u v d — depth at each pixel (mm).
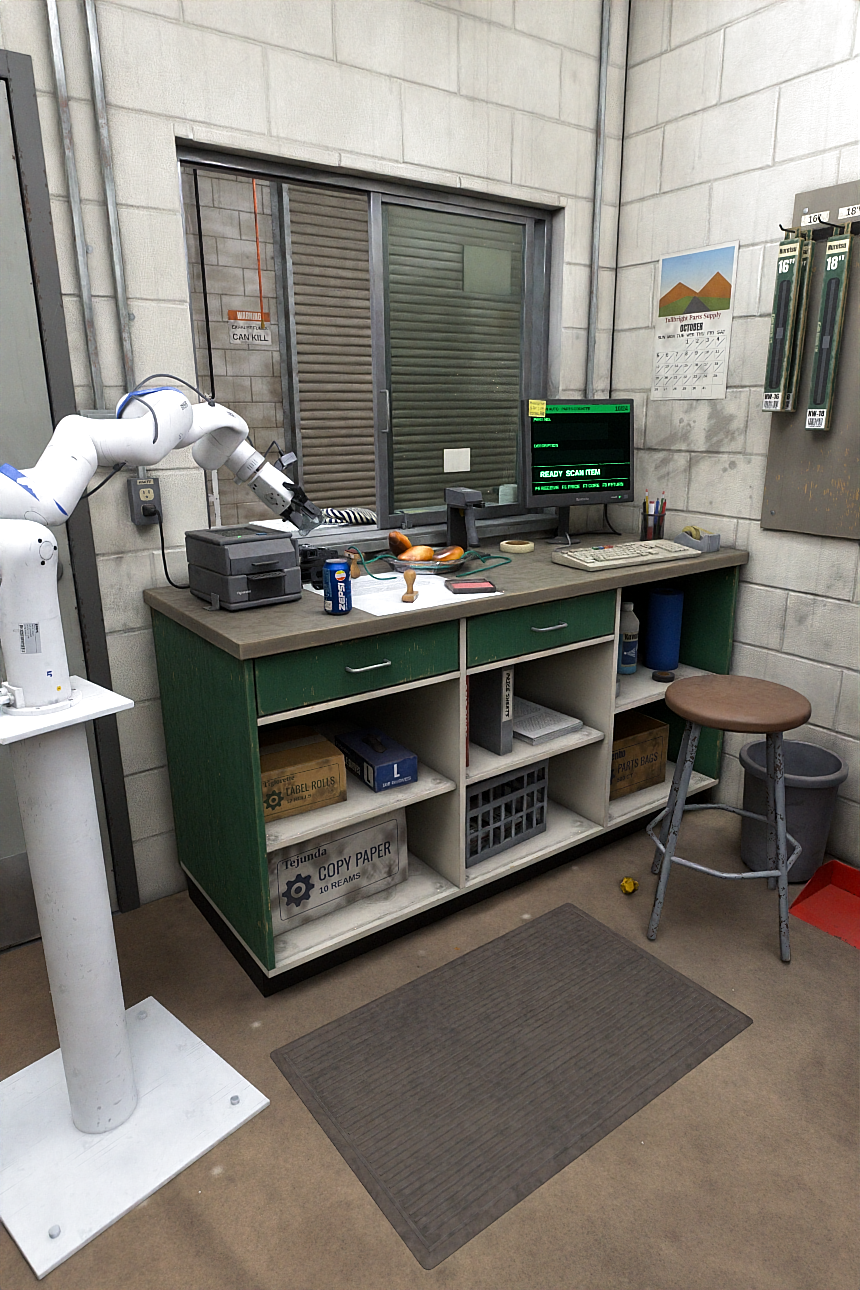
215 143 1991
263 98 2030
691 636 2793
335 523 2714
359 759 2113
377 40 2165
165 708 2195
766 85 2311
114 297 1936
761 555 2580
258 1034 1851
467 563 2437
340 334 6935
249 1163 1535
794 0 2210
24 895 2130
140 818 2271
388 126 2239
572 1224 1415
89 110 1819
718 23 2394
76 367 1921
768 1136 1582
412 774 2108
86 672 2118
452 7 2269
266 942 1856
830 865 2381
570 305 2761
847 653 2407
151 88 1881
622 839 2670
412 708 2227
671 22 2518
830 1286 1312
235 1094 1674
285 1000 1957
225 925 2124
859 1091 1684
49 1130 1594
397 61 2211
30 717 1330
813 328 2304
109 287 1923
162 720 2243
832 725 2485
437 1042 1817
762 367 2468
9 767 2037
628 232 2777
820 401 2262
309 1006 1936
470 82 2354
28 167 1773
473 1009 1915
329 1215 1435
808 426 2301
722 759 2839
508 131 2465
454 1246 1377
